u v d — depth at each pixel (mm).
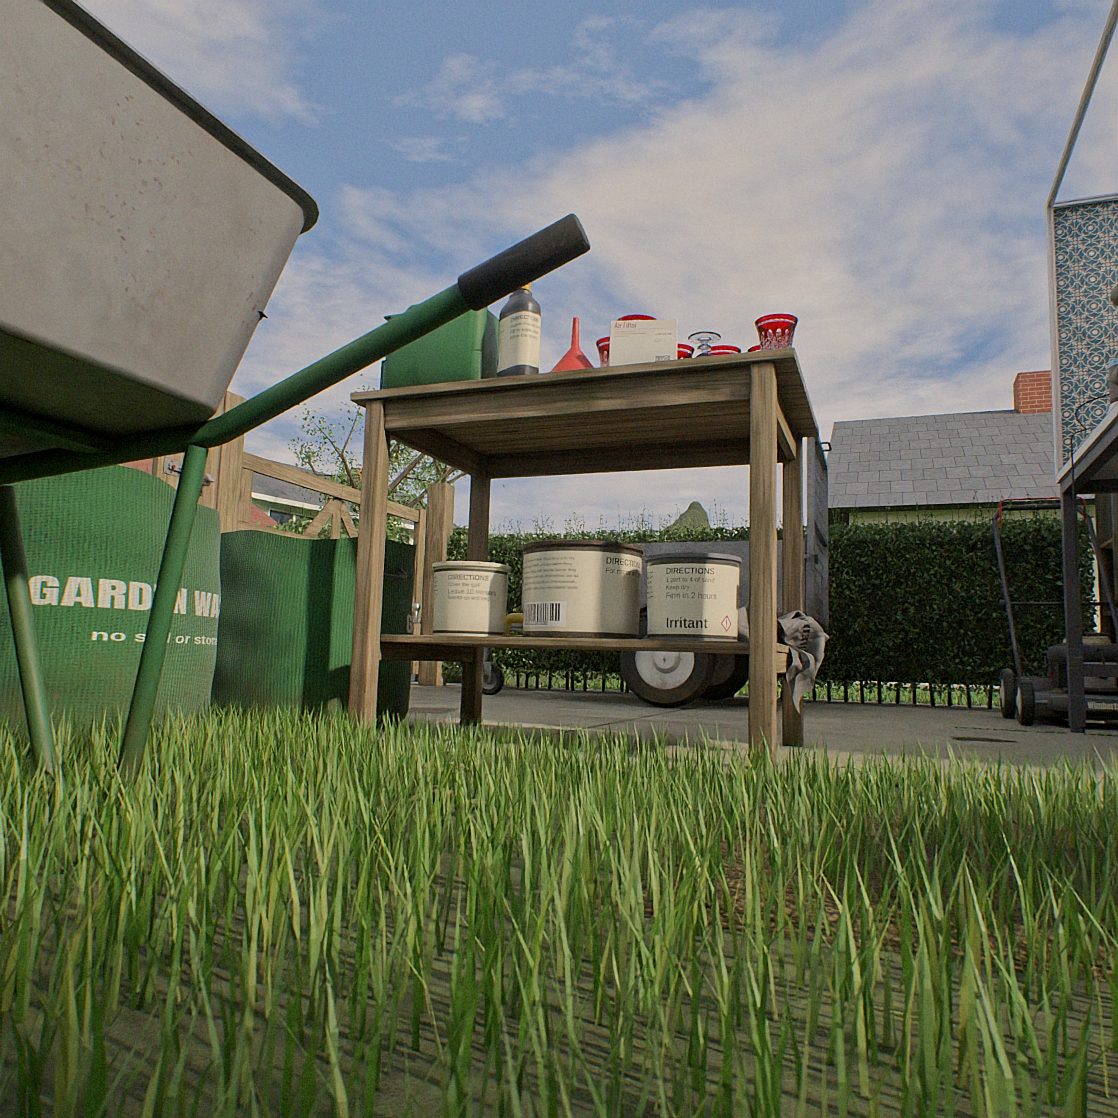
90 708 1354
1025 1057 329
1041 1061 383
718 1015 407
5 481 900
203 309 803
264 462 3993
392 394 1846
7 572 905
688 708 3499
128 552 1411
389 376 1906
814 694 4830
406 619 2146
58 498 1357
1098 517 4336
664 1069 373
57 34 639
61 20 640
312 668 1911
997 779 1086
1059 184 2811
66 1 634
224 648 1973
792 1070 376
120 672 1393
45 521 1351
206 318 808
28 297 649
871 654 4402
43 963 475
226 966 479
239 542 1993
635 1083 360
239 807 885
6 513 908
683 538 4862
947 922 401
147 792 753
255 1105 241
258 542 1965
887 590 4466
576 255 770
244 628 1942
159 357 766
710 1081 363
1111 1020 441
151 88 718
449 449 2168
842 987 377
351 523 4673
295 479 4201
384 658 1873
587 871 553
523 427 2058
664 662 3481
